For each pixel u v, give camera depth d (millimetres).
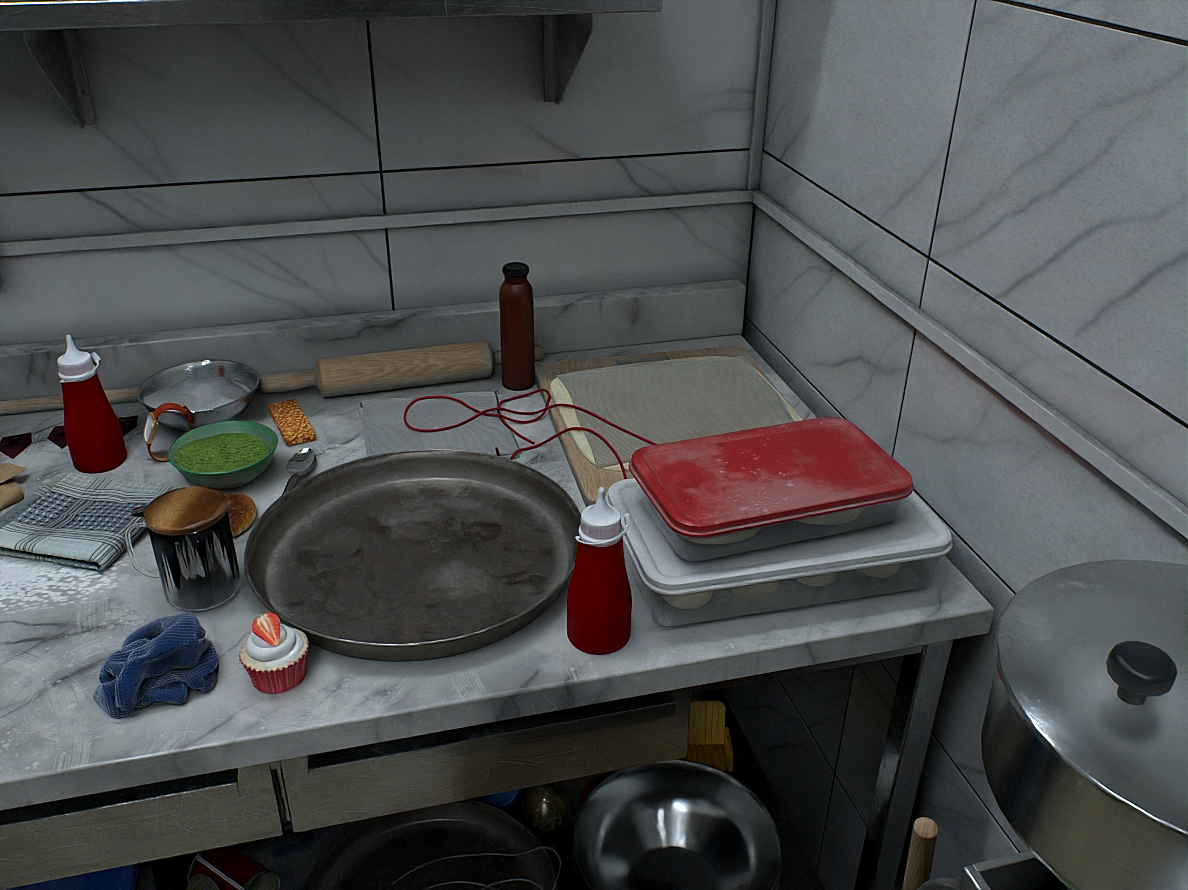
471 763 1146
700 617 1177
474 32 1527
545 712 1097
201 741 1011
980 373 1185
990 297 1175
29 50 1200
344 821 1142
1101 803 455
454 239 1673
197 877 1639
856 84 1401
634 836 1718
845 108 1437
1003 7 1091
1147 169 928
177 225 1556
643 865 1692
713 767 1730
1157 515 949
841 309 1518
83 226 1523
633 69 1611
